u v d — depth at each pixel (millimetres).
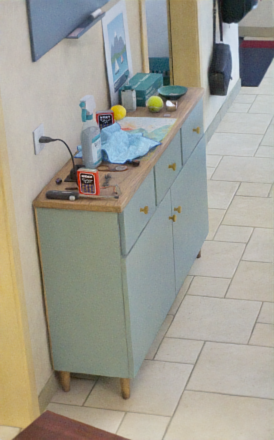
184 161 4404
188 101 4500
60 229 3710
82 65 4115
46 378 3960
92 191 3659
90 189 3659
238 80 6994
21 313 3649
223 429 3770
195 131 4509
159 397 3972
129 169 3874
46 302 3858
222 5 6342
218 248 5032
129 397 3975
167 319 4478
